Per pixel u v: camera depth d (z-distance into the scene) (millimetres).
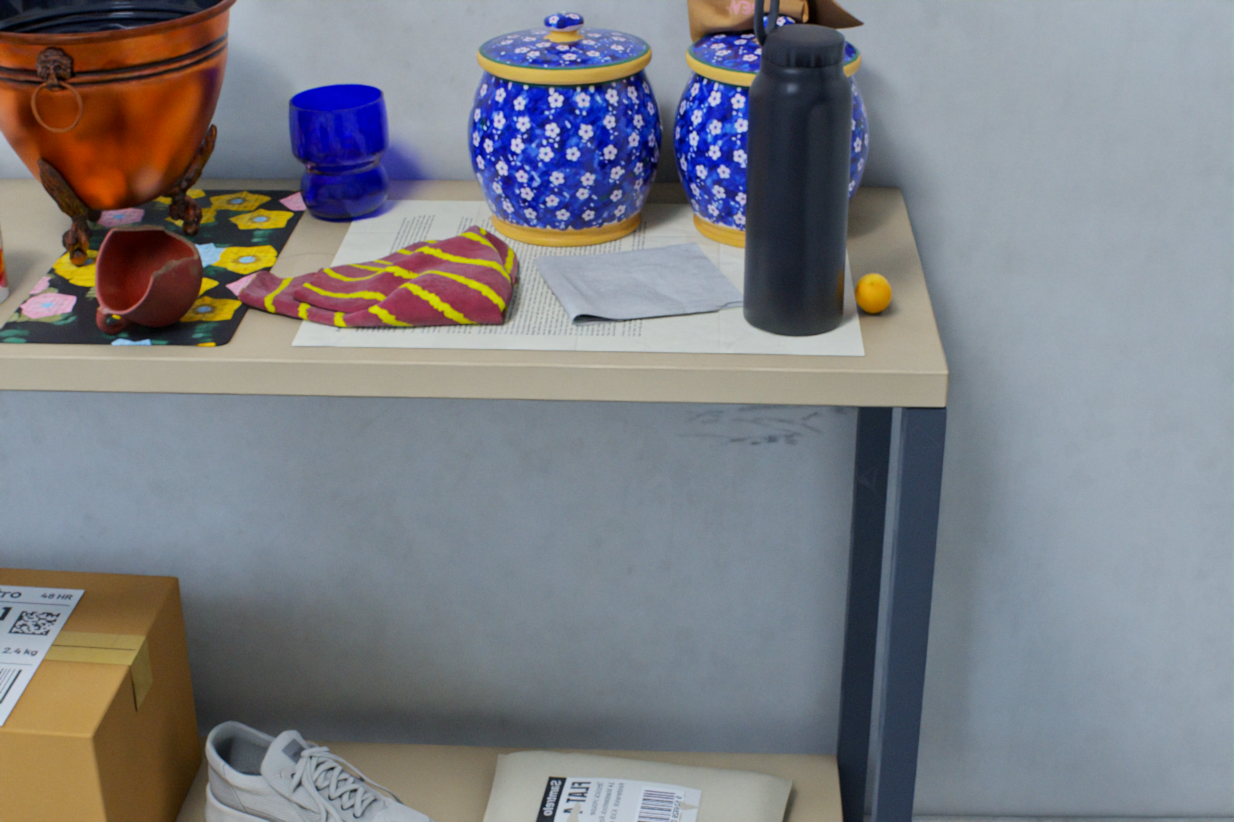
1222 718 1939
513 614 1910
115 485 1862
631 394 1356
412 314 1390
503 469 1839
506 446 1828
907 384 1345
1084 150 1679
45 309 1433
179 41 1423
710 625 1908
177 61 1431
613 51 1513
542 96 1493
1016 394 1786
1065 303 1744
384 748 1938
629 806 1773
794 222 1351
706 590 1890
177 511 1872
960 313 1752
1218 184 1688
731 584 1886
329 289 1437
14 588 1790
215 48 1468
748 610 1899
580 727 1968
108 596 1781
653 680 1939
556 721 1966
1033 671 1920
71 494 1868
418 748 1939
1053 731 1952
